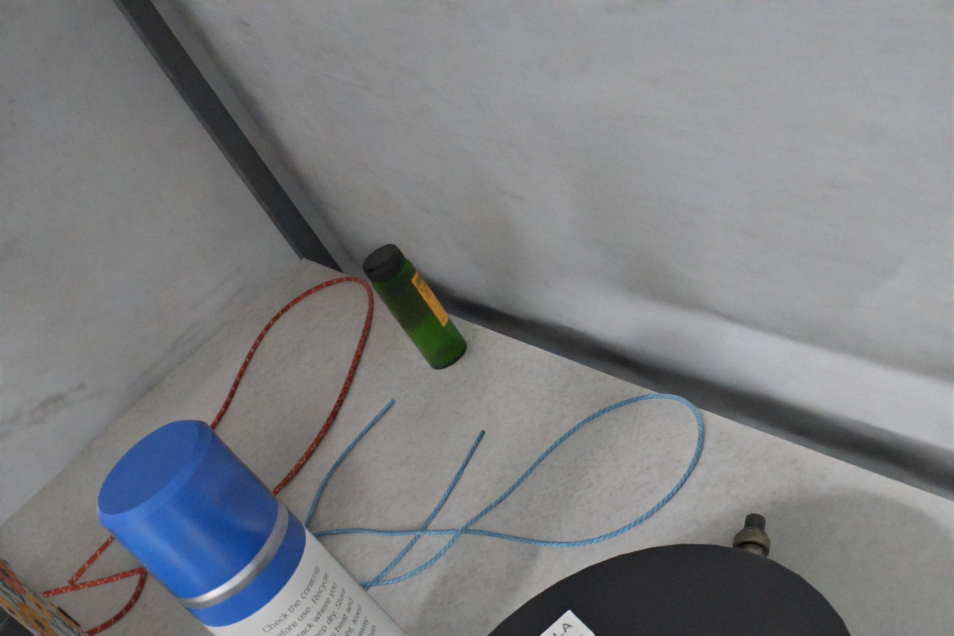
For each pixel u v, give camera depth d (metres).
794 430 0.700
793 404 0.675
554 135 0.649
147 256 1.040
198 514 0.425
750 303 0.624
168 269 1.056
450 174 0.809
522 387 0.731
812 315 0.584
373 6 0.699
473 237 0.868
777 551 0.520
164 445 0.446
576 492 0.622
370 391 0.819
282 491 0.763
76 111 0.971
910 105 0.419
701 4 0.467
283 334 0.971
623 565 0.467
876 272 0.514
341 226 1.128
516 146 0.696
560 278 0.799
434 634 0.579
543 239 0.771
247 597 0.444
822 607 0.402
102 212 1.004
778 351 0.640
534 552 0.597
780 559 0.516
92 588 0.775
